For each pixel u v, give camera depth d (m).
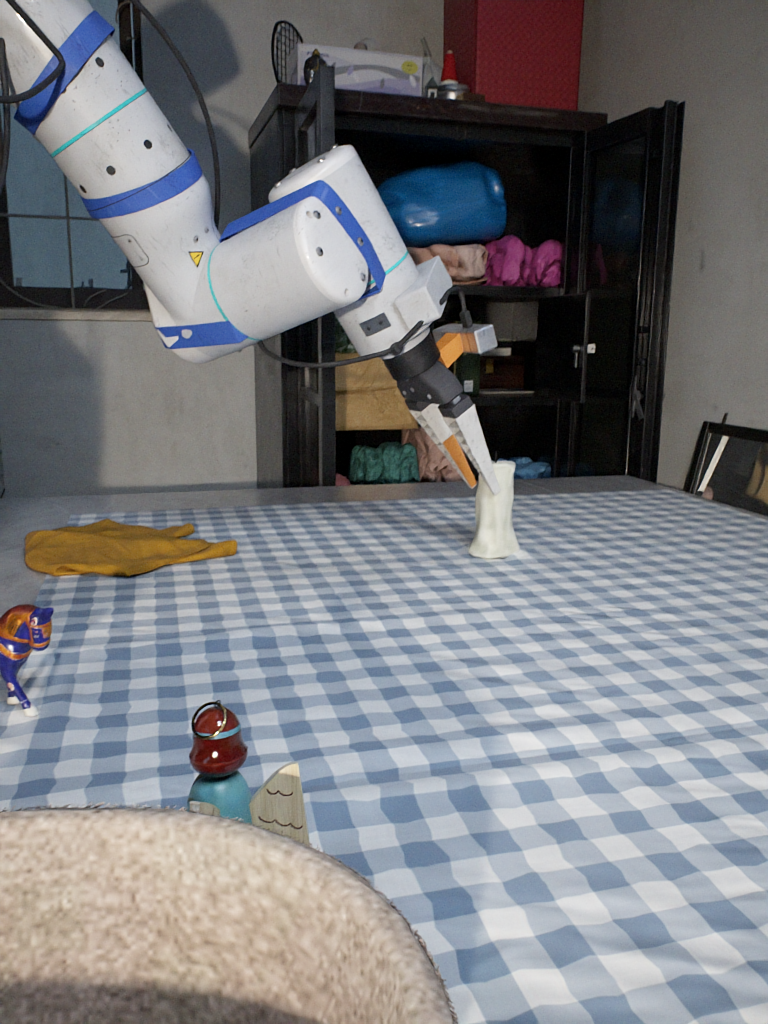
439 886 0.402
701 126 1.699
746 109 1.576
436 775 0.501
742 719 0.581
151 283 0.795
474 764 0.517
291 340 1.802
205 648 0.703
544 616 0.794
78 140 0.712
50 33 0.674
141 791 0.480
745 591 0.879
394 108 1.739
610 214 2.029
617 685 0.637
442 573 0.936
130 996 0.266
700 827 0.453
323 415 1.532
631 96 1.923
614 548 1.054
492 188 1.970
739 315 1.622
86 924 0.267
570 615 0.798
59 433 2.088
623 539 1.102
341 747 0.537
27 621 0.559
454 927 0.374
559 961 0.354
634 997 0.335
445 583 0.898
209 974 0.263
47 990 0.264
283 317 0.781
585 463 2.198
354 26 2.100
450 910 0.385
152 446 2.158
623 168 1.967
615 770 0.508
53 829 0.267
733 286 1.634
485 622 0.776
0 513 1.233
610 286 2.044
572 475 2.006
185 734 0.553
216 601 0.831
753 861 0.424
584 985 0.341
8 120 0.679
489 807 0.470
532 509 1.290
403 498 1.374
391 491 1.435
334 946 0.242
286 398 1.824
